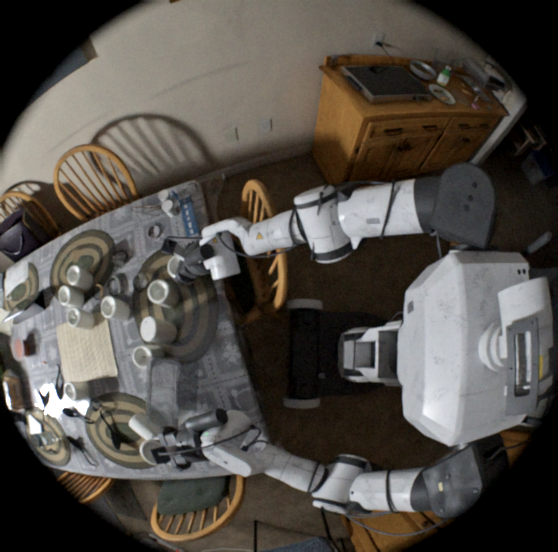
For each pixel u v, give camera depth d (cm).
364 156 143.2
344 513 36.3
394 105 108.5
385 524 88.5
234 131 151.5
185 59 90.8
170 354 85.3
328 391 137.2
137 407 79.5
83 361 83.0
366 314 148.4
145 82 93.1
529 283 16.8
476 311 27.0
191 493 76.5
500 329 22.2
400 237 179.7
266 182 190.3
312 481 41.9
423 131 132.1
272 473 43.7
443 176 32.8
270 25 86.2
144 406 79.8
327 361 141.7
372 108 106.8
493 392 23.6
